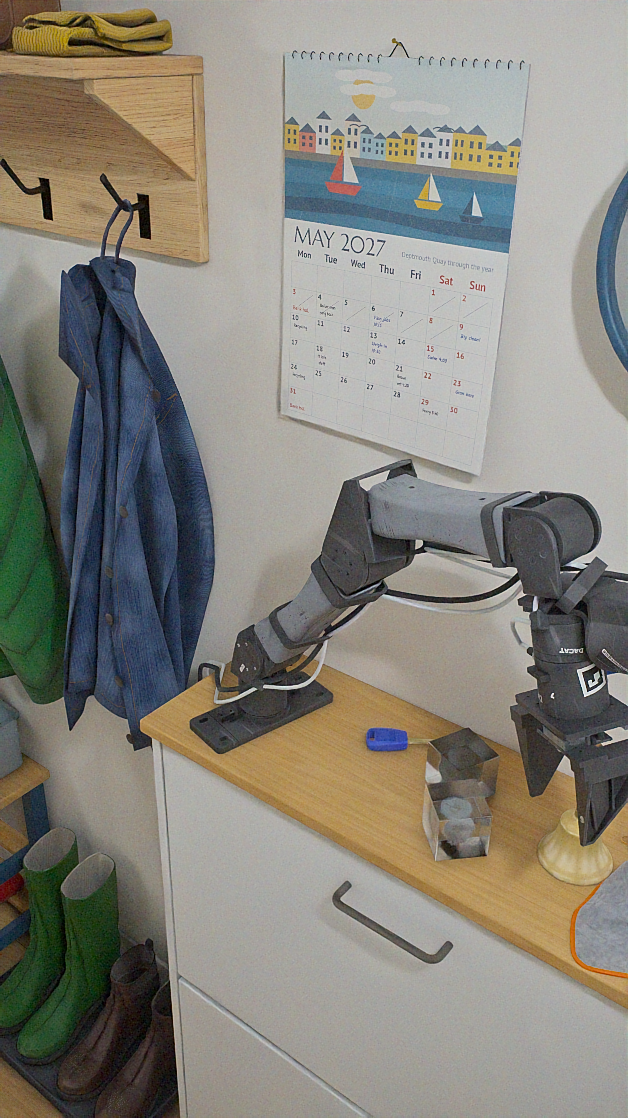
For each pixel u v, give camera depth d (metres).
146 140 1.173
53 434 1.664
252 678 1.264
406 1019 1.223
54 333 1.565
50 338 1.575
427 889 1.092
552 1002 1.053
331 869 1.207
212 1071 1.596
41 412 1.662
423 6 1.007
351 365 1.212
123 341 1.332
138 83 1.135
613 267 0.948
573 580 0.883
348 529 1.029
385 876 1.148
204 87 1.212
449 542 0.935
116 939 2.072
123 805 1.970
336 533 1.046
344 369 1.221
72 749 2.015
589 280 1.004
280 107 1.155
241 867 1.327
